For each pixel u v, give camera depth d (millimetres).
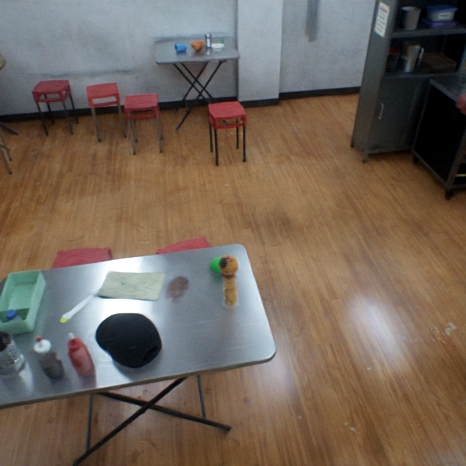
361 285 2768
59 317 1670
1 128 4588
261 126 4510
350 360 2348
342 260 2947
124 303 1718
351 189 3596
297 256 2986
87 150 4187
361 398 2179
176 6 4247
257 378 2276
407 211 3353
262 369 2316
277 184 3674
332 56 4806
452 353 2370
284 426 2077
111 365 1503
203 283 1793
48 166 3971
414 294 2701
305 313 2602
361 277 2822
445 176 3384
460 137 3152
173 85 4734
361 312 2600
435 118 3426
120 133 4448
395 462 1942
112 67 4516
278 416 2116
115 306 1707
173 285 1786
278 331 2505
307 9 4453
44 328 1631
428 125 3531
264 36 4411
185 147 4197
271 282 2803
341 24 4602
